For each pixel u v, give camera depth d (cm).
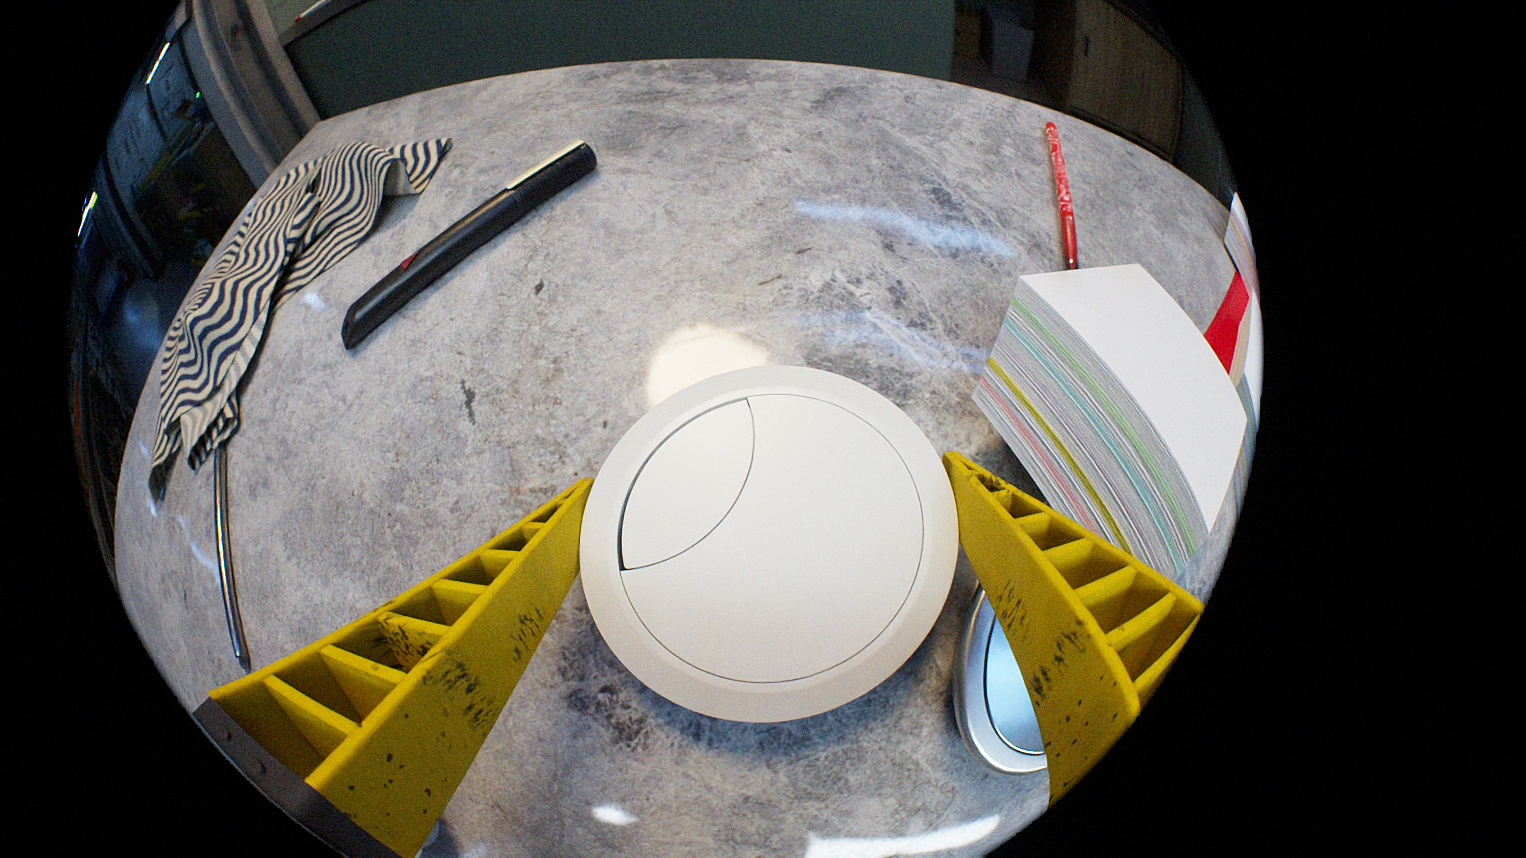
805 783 9.9
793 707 9.5
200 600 15.2
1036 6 142.0
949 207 20.1
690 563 11.8
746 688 9.8
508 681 8.2
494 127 30.7
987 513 9.3
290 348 23.2
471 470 17.3
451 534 16.1
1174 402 7.1
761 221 21.3
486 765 11.3
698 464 13.2
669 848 9.1
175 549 17.1
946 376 16.0
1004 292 17.3
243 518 17.7
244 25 53.5
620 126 27.5
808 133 24.4
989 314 16.9
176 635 13.6
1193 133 87.7
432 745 5.5
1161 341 8.9
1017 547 7.5
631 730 11.8
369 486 17.6
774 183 22.6
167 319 198.1
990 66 164.5
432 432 18.5
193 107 231.3
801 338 17.9
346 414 19.8
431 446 18.2
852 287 18.7
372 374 20.8
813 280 19.2
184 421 20.5
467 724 6.6
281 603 15.1
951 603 12.0
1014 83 161.5
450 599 8.8
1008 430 11.8
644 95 29.1
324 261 26.6
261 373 22.7
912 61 49.3
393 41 66.6
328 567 15.9
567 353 19.3
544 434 17.6
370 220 26.6
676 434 13.7
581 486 13.9
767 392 13.9
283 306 25.5
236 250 30.1
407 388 19.9
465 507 16.6
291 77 73.0
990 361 12.3
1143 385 7.6
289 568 16.0
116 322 264.7
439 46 66.6
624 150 26.0
